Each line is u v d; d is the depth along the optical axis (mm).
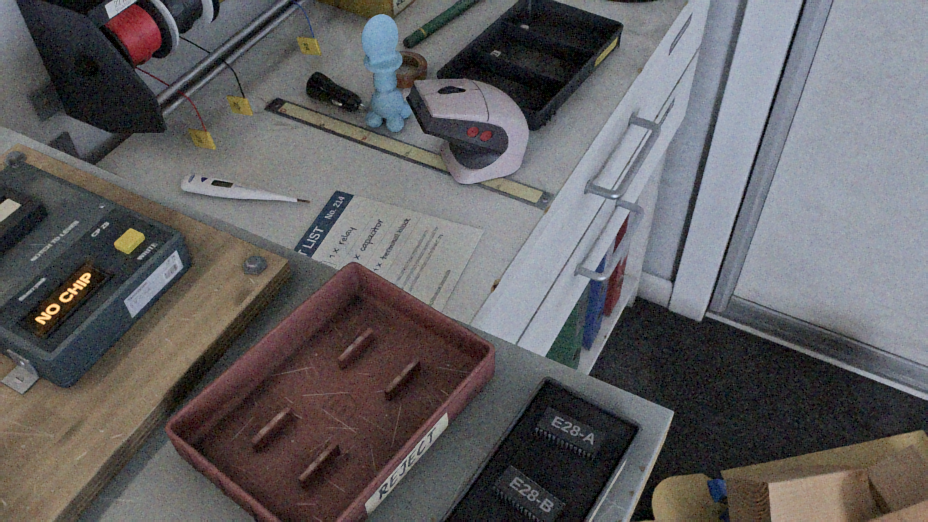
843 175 1286
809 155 1293
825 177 1305
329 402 475
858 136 1230
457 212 763
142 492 443
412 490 441
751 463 1409
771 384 1513
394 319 514
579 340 1361
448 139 742
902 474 1261
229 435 462
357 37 957
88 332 463
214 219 579
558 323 1001
